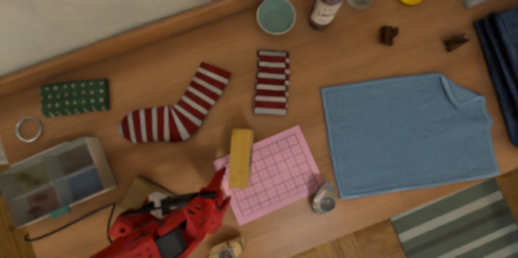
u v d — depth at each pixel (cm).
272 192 44.6
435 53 46.9
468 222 129.8
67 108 44.6
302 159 45.1
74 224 44.5
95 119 45.9
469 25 47.3
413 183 44.4
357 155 45.0
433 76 45.7
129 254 21.9
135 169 45.2
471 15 47.4
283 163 45.0
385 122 45.4
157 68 46.6
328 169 45.2
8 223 103.6
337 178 44.5
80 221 44.5
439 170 44.8
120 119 45.9
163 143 45.6
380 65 46.7
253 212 44.4
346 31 47.2
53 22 36.2
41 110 44.7
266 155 45.1
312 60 46.7
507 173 132.3
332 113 45.4
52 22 36.1
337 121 45.2
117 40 42.4
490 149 44.9
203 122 45.9
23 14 32.9
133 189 44.1
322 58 46.8
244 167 34.8
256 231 44.4
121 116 45.9
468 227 129.6
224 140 45.6
